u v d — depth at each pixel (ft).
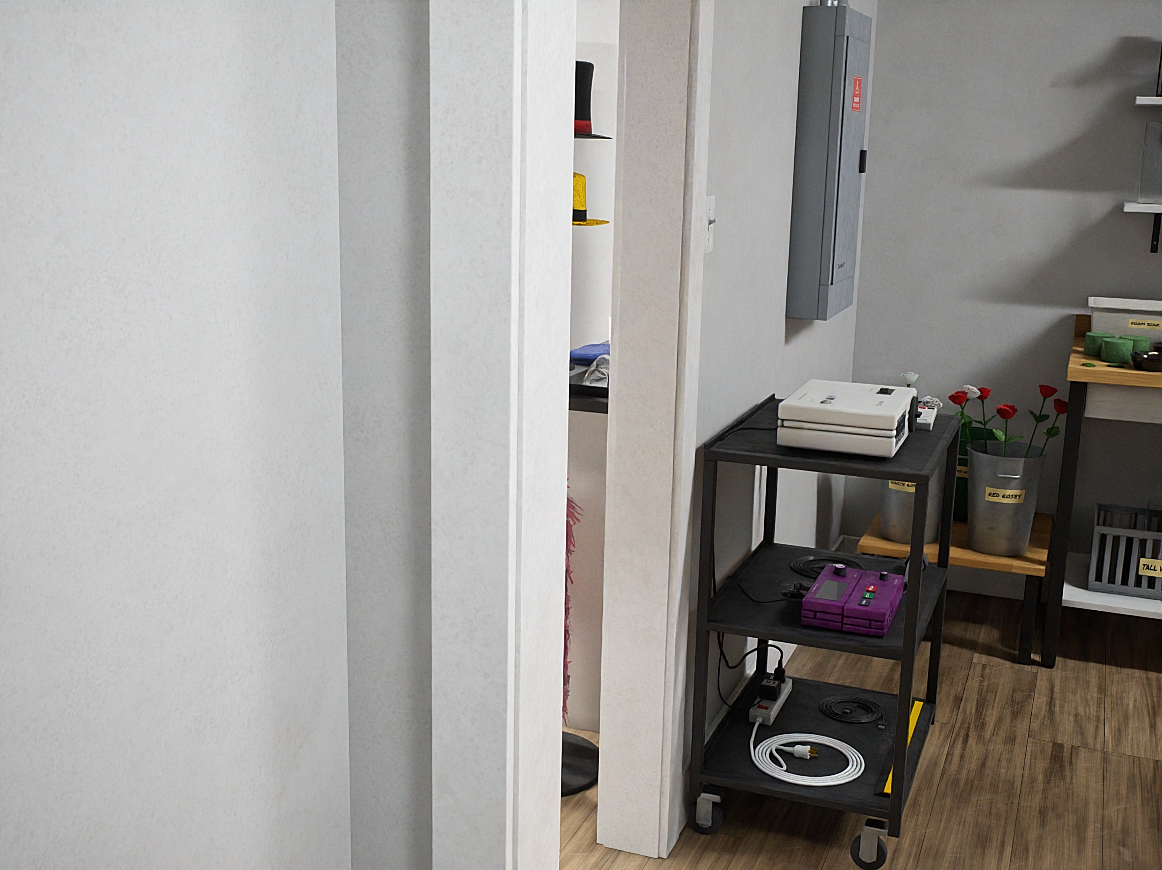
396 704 4.797
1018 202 13.552
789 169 10.690
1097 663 12.625
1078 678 12.264
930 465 8.417
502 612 4.489
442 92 4.186
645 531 8.618
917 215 13.941
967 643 13.048
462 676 4.599
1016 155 13.469
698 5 7.831
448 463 4.449
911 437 9.177
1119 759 10.682
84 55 3.307
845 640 8.652
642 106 8.057
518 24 4.079
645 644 8.782
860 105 11.313
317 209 4.353
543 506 4.622
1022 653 12.528
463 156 4.204
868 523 14.800
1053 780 10.308
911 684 8.498
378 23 4.284
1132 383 11.597
